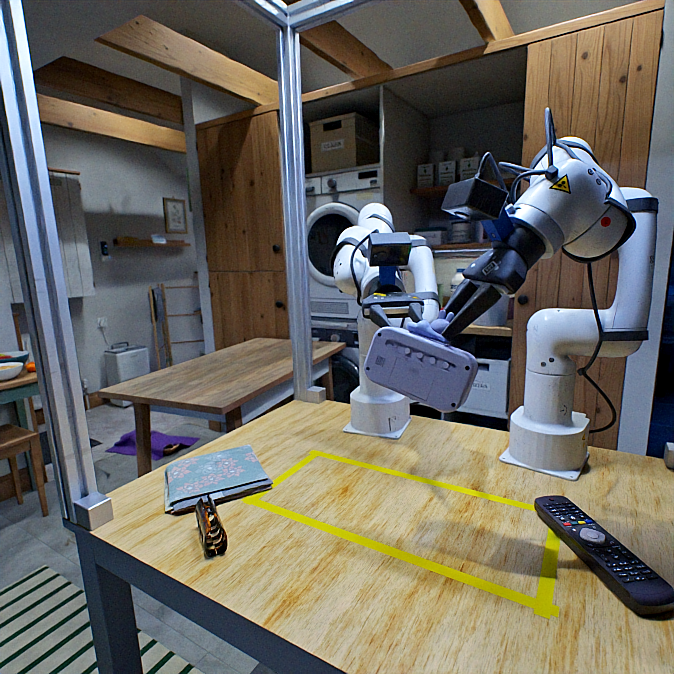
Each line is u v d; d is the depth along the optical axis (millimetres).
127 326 4034
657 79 1554
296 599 492
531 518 627
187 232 4501
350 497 695
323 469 789
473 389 2157
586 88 1664
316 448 876
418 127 2518
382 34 2515
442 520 629
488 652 420
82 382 3659
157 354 3909
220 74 2243
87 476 656
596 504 656
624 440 1817
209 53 2173
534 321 749
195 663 1369
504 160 2489
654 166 1599
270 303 2716
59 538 2012
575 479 721
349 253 786
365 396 938
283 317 2681
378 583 512
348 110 2458
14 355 2249
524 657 414
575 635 436
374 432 921
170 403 1579
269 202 2573
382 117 2131
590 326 697
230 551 576
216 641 1445
